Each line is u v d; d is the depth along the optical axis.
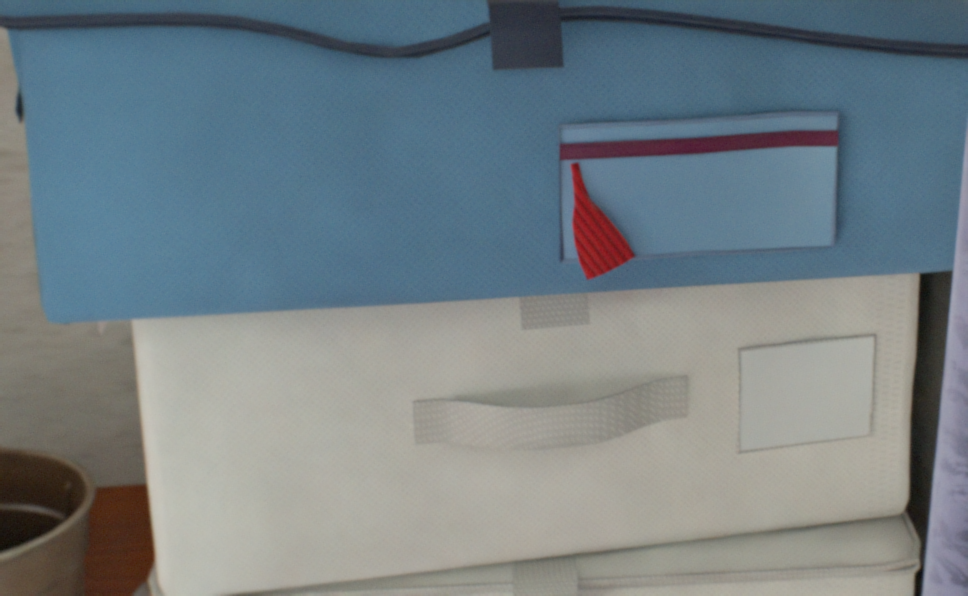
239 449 0.902
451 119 0.803
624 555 0.986
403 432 0.919
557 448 0.917
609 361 0.933
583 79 0.805
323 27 0.775
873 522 1.024
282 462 0.910
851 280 0.958
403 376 0.910
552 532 0.961
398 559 0.945
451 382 0.917
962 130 0.845
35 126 0.776
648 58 0.808
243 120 0.790
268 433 0.903
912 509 1.150
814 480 0.994
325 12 0.779
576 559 0.982
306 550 0.932
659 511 0.973
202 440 0.897
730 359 0.952
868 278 0.959
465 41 0.791
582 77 0.805
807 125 0.830
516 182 0.815
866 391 0.982
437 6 0.790
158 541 0.915
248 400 0.895
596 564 0.979
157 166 0.788
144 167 0.787
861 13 0.827
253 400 0.896
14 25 0.748
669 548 0.992
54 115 0.775
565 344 0.925
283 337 0.889
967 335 0.452
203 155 0.789
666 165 0.822
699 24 0.806
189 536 0.913
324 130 0.794
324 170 0.799
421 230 0.817
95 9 0.756
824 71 0.825
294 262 0.812
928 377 1.099
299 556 0.931
